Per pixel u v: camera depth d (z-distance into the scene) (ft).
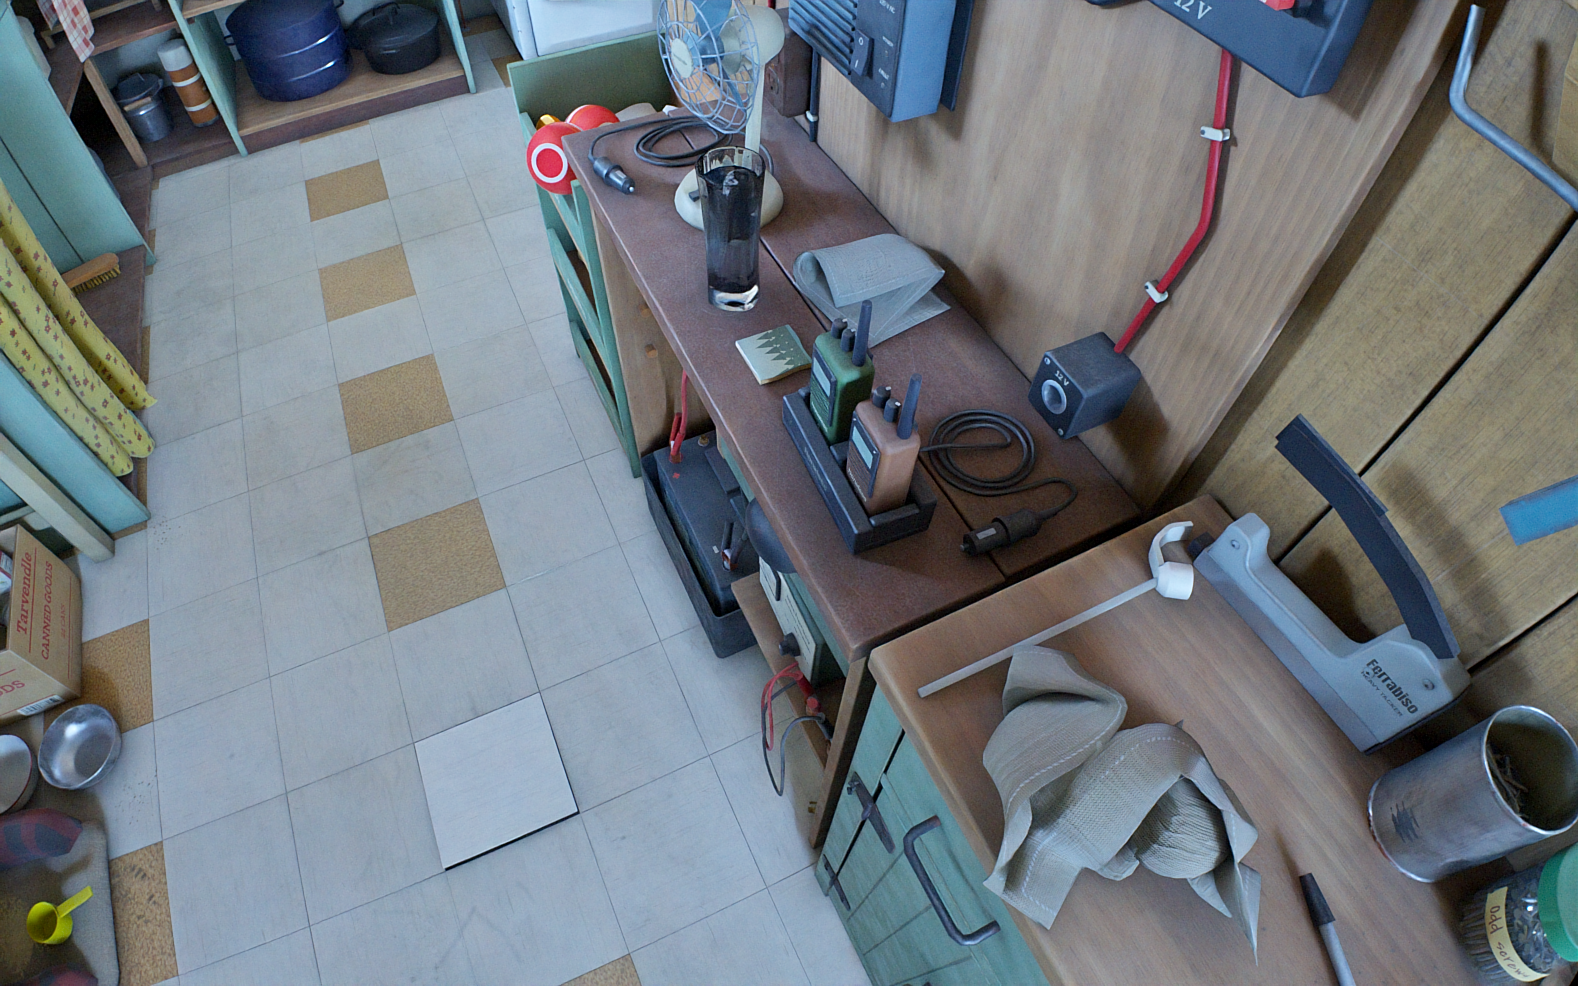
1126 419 2.205
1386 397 1.532
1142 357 2.067
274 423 5.825
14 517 4.577
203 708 4.547
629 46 4.559
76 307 4.674
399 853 4.118
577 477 5.553
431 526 5.313
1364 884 1.493
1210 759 1.657
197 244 7.087
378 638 4.840
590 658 4.782
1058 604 1.873
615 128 3.383
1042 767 1.447
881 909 2.863
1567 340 1.163
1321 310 1.607
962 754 1.670
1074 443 2.404
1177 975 1.415
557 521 5.343
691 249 2.916
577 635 4.868
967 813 1.602
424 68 8.355
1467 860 1.359
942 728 1.702
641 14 8.460
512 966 3.819
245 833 4.141
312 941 3.843
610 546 5.234
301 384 6.051
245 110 7.963
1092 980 1.416
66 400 4.481
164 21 6.706
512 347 6.279
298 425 5.814
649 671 4.737
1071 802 1.416
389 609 4.955
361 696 4.623
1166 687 1.753
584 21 8.255
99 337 4.863
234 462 5.613
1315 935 1.443
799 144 3.315
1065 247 2.190
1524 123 1.109
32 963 3.504
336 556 5.171
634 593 5.036
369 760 4.408
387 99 8.202
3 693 4.196
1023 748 1.503
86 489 4.895
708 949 3.886
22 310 4.091
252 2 7.604
